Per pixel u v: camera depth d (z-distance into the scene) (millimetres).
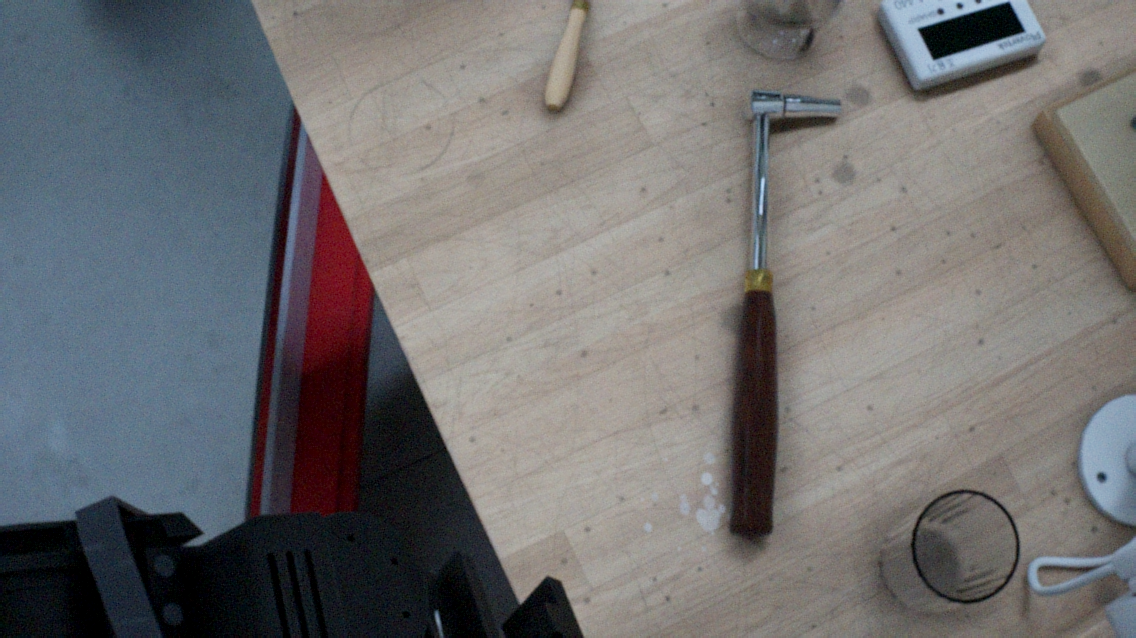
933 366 829
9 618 388
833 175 870
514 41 903
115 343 1031
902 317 839
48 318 1038
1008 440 813
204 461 1001
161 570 417
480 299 846
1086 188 841
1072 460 808
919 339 835
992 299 842
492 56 900
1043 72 894
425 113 887
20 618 390
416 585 439
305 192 1481
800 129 881
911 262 851
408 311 844
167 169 1077
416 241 859
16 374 1024
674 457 813
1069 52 899
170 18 1123
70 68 1110
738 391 801
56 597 399
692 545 796
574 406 824
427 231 861
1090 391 822
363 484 1676
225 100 1096
